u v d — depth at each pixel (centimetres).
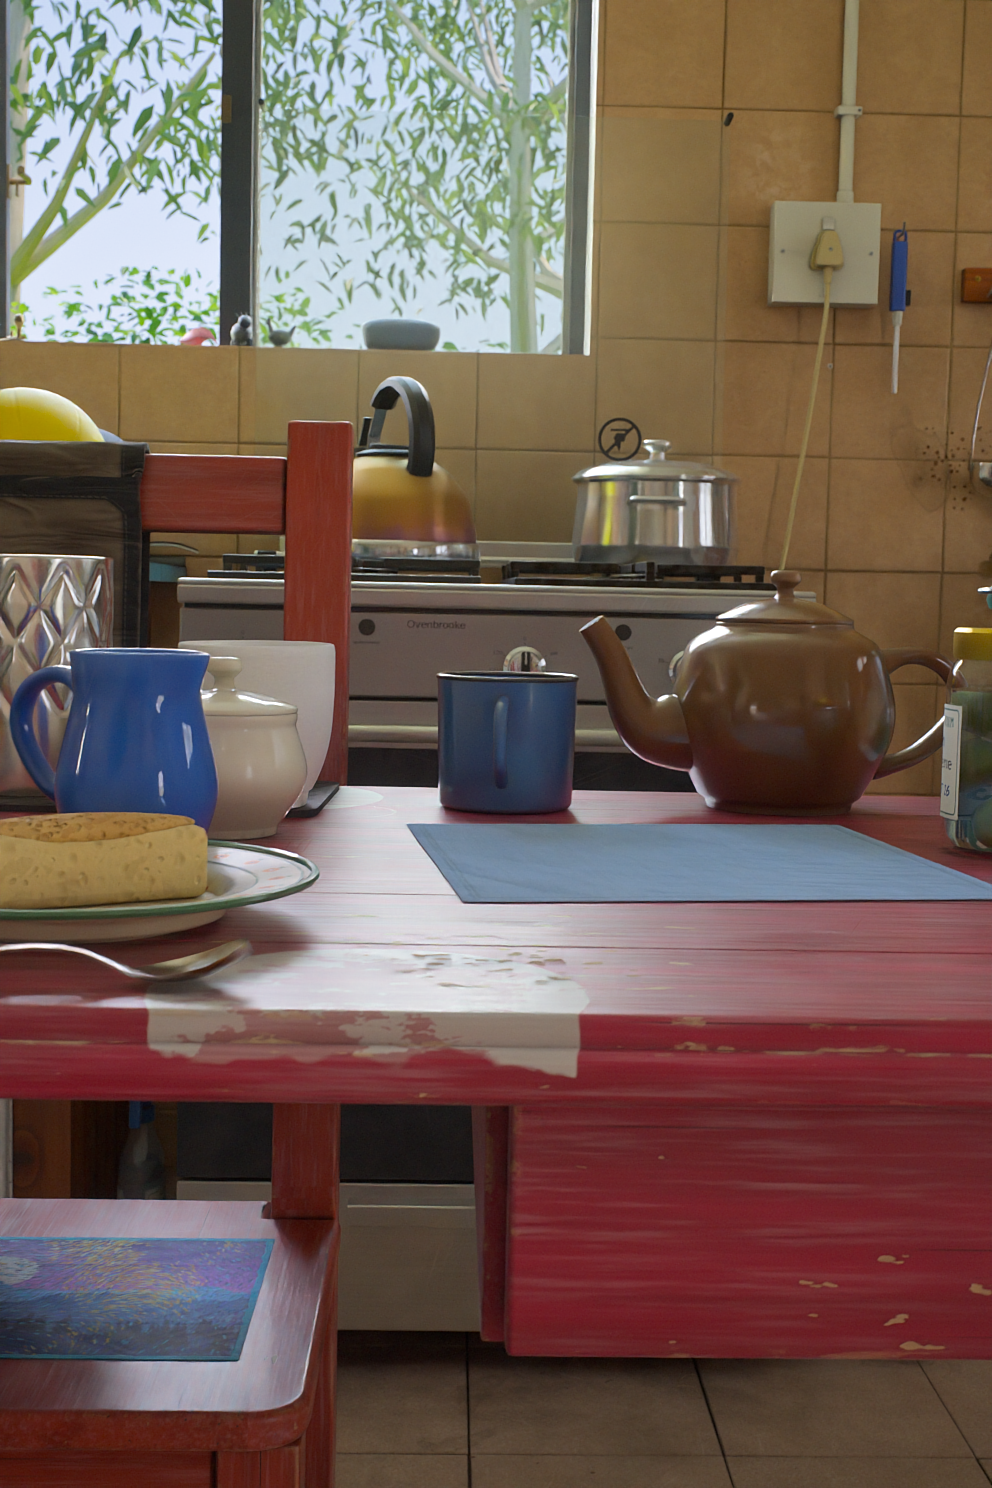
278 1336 101.4
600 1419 190.7
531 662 191.0
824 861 89.6
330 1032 56.2
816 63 260.6
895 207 262.5
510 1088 56.1
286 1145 121.1
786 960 65.4
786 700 106.1
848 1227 61.3
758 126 261.1
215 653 100.6
